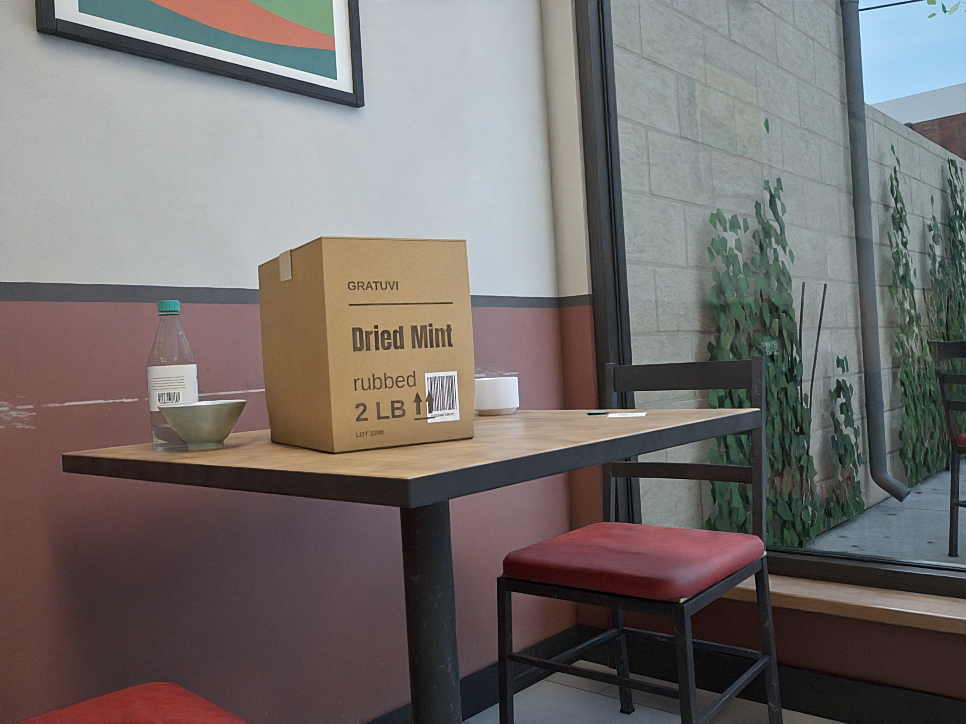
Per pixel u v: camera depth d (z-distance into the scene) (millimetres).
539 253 2294
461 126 2083
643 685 1468
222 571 1539
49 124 1349
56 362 1339
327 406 1002
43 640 1305
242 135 1614
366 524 1796
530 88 2300
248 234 1614
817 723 1866
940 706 1729
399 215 1912
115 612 1390
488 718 1993
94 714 964
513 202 2221
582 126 2298
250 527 1586
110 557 1388
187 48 1523
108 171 1417
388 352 1032
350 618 1752
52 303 1339
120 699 1015
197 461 1010
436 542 1260
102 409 1390
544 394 2281
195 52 1535
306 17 1727
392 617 1838
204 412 1125
